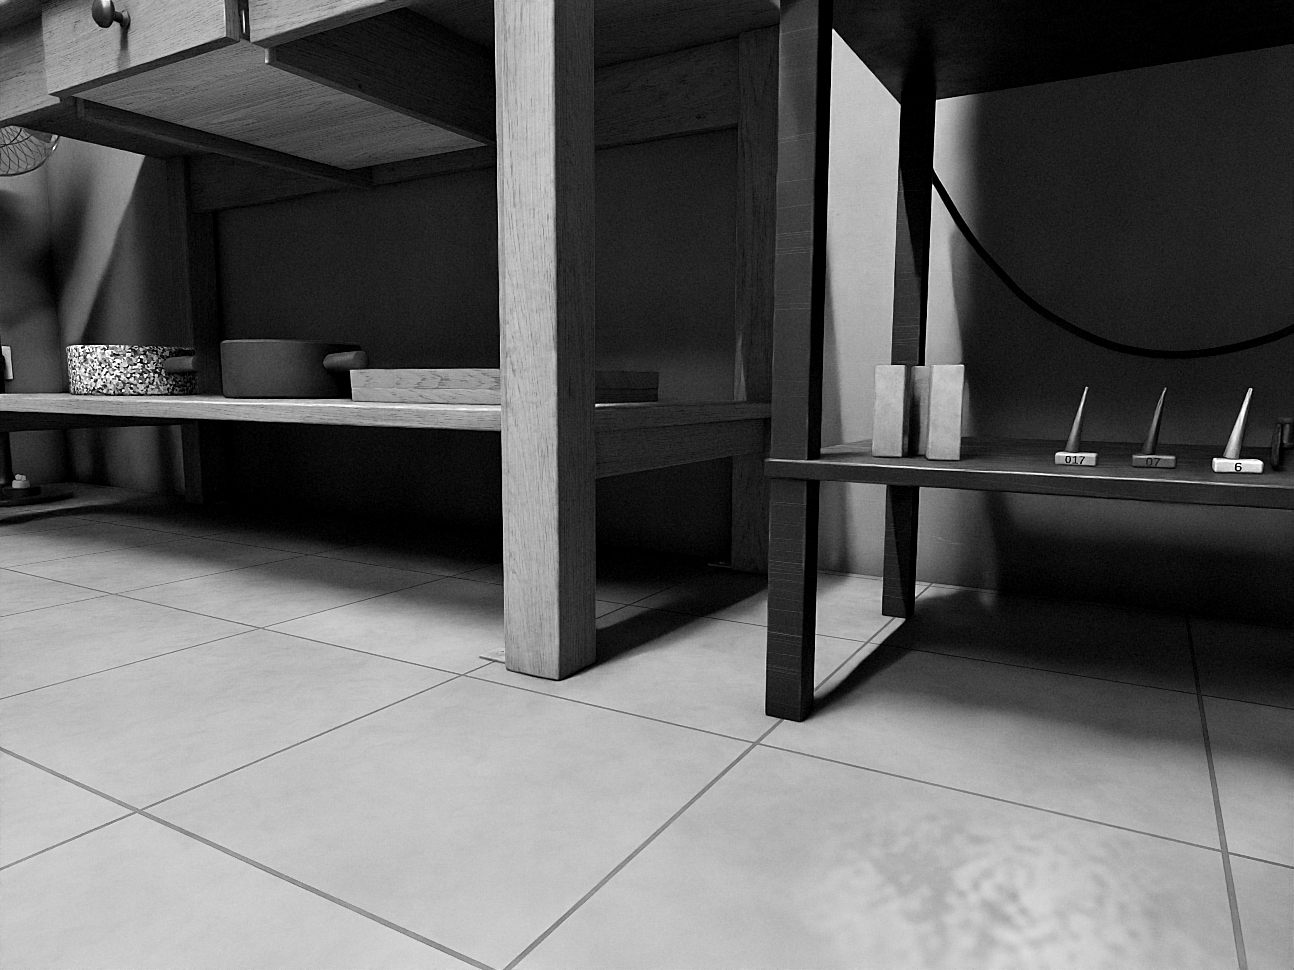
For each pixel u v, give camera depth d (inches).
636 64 50.03
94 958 16.03
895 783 23.21
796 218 25.69
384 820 21.12
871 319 46.95
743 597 43.37
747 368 47.77
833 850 19.86
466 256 61.00
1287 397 38.02
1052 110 41.53
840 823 21.08
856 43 32.21
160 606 41.13
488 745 25.52
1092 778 23.56
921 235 37.45
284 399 47.07
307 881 18.53
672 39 47.09
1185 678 31.65
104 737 25.97
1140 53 33.05
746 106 46.27
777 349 26.41
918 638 36.49
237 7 36.35
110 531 61.61
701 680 31.20
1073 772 23.92
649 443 36.68
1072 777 23.61
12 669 32.05
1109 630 37.82
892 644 35.63
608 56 49.58
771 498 27.00
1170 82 39.03
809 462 26.10
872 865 19.24
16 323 86.72
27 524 64.45
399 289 64.62
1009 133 42.58
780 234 25.99
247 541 57.99
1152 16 29.74
